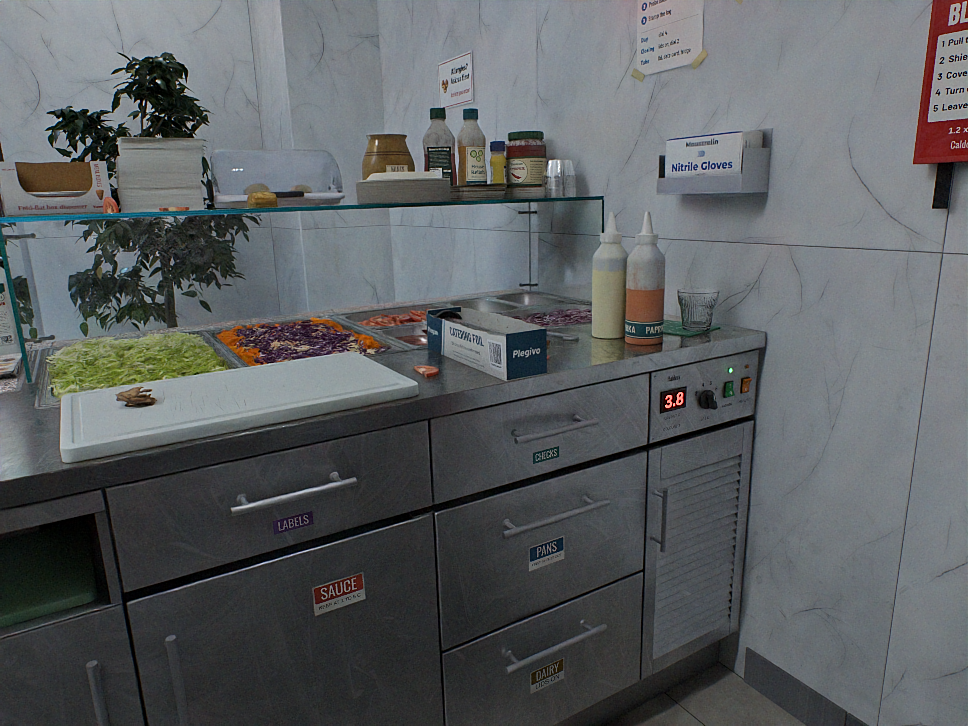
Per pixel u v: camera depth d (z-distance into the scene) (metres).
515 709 1.324
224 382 1.120
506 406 1.166
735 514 1.582
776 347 1.468
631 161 1.758
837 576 1.424
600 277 1.428
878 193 1.234
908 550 1.285
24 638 0.848
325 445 1.007
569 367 1.225
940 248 1.159
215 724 1.004
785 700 1.581
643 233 1.354
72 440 0.866
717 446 1.487
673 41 1.578
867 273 1.273
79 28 2.831
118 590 0.895
